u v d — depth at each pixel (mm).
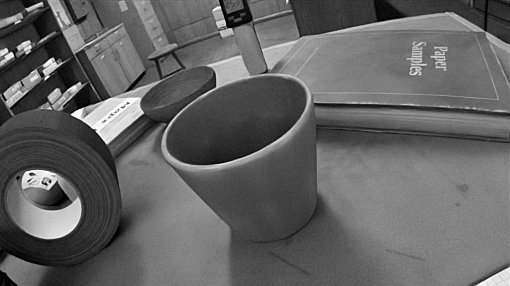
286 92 218
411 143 247
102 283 232
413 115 246
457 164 208
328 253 195
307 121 164
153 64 4013
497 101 196
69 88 2810
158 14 4040
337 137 290
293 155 162
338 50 376
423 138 246
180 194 301
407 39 343
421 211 191
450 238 164
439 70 263
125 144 427
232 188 162
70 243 246
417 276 155
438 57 284
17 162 195
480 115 205
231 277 204
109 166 241
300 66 371
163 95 456
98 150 237
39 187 334
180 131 216
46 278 254
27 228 223
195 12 3991
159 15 4049
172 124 210
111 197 251
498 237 145
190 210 276
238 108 244
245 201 172
